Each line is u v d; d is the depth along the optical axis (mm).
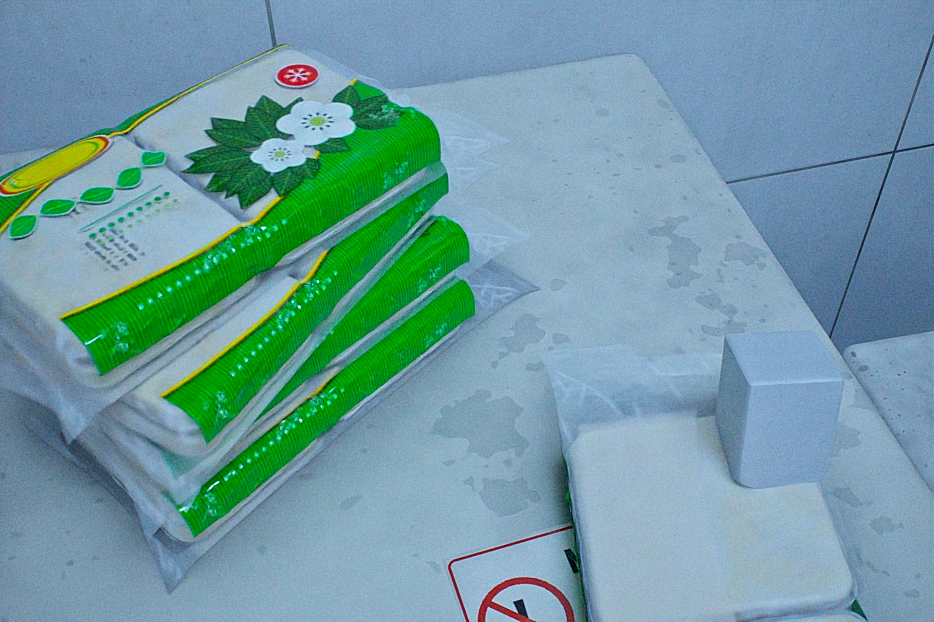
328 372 573
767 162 1120
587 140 768
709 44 989
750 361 492
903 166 1180
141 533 546
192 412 450
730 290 661
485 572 527
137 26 832
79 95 861
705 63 1004
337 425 592
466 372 618
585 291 662
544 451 578
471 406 600
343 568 530
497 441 583
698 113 1047
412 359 603
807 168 1143
